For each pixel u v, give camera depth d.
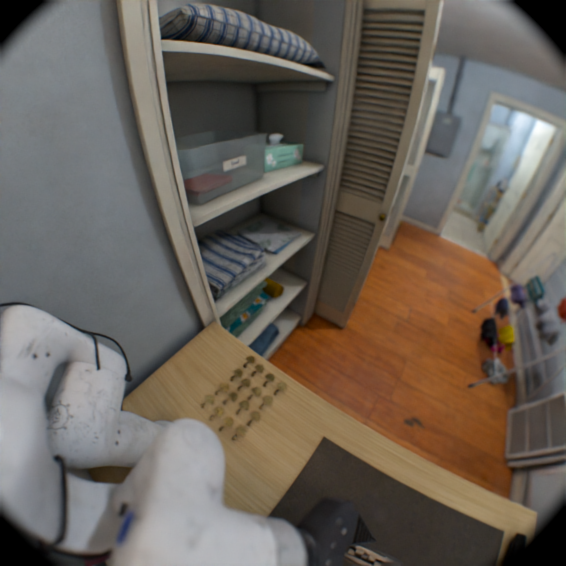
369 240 1.130
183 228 0.427
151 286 0.434
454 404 1.172
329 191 0.955
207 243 0.903
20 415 0.066
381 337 1.617
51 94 0.148
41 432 0.075
